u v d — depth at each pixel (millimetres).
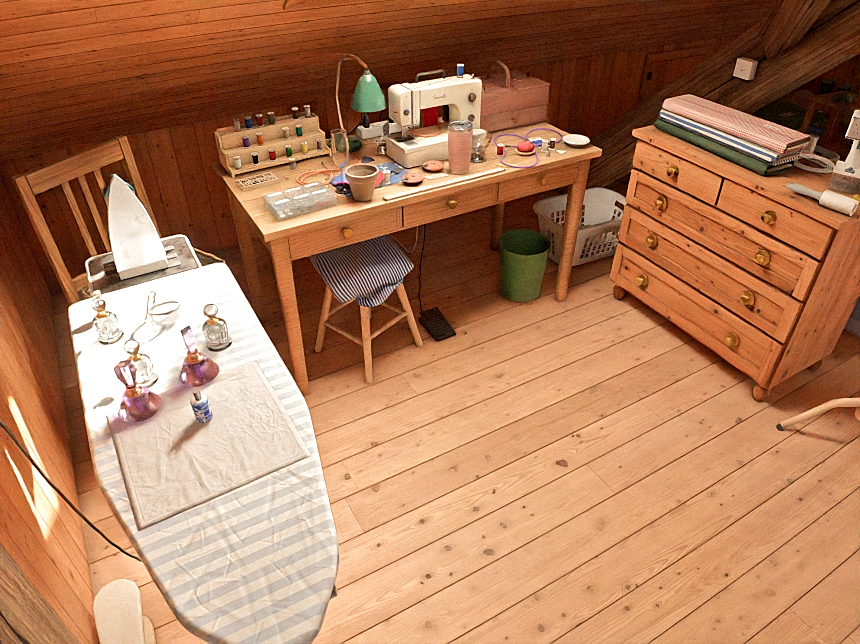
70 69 1861
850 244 1982
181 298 1411
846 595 1726
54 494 1716
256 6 1821
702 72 2701
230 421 1104
